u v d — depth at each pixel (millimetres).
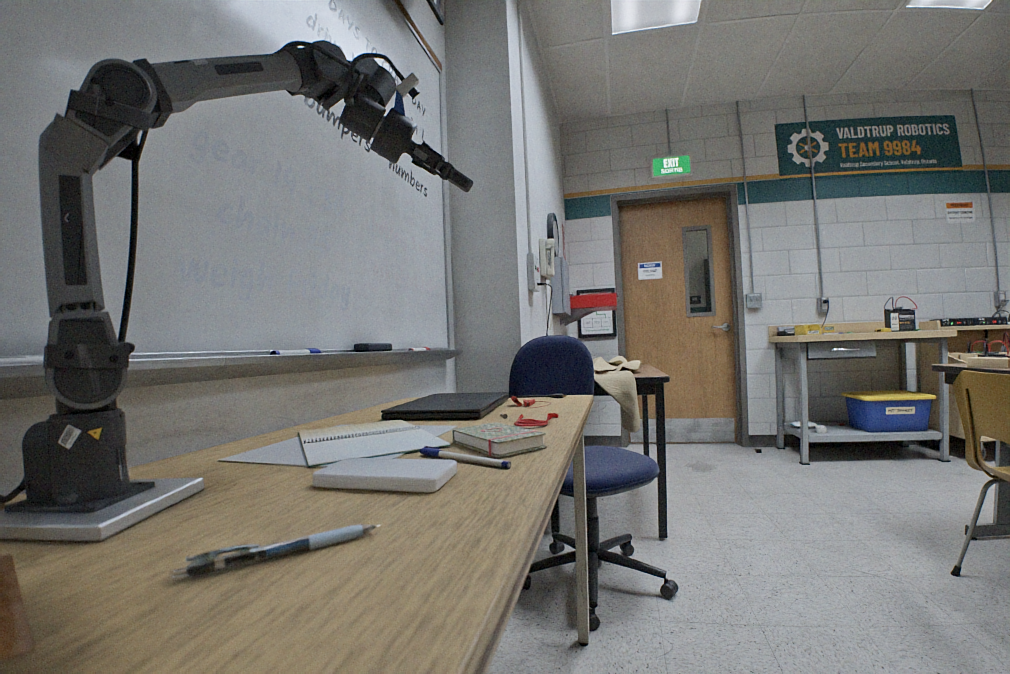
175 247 634
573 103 3357
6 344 419
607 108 3440
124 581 251
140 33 559
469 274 1822
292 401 897
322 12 983
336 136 1046
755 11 2316
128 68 366
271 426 836
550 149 2969
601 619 1304
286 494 431
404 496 417
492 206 1795
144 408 592
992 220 2848
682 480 2625
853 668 985
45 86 444
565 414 892
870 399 2696
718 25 2453
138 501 368
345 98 588
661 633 1216
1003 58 2417
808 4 2223
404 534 328
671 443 3619
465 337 1830
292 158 893
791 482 2446
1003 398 1089
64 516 325
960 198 2924
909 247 3031
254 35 779
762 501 2189
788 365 3264
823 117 3162
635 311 3645
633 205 3636
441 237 1703
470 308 1823
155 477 497
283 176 867
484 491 425
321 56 543
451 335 1808
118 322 548
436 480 429
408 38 1449
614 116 3554
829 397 3195
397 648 196
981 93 2844
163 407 621
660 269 3589
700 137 3393
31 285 445
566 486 1320
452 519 355
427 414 887
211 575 264
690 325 3540
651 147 3488
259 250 803
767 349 3302
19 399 440
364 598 239
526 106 2124
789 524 1884
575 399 1137
